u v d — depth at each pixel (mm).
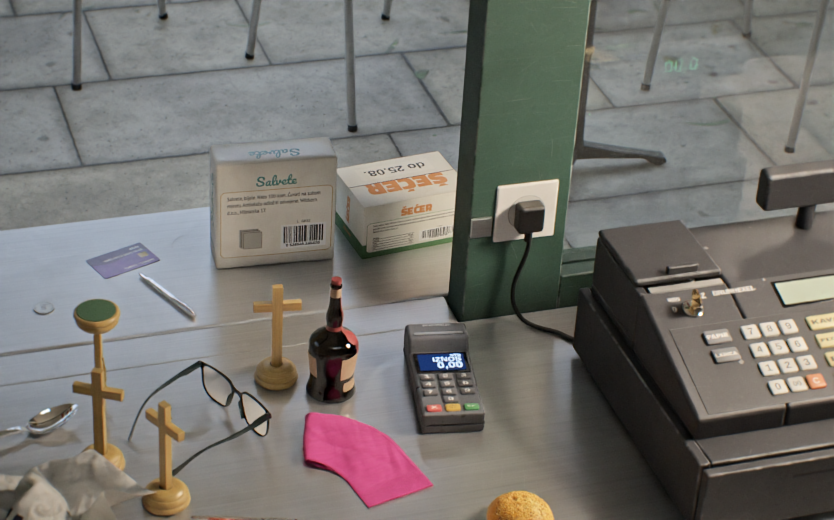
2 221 4432
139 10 5361
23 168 4630
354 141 4820
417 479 2320
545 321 2613
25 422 2377
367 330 2574
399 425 2408
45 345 2511
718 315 2344
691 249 2419
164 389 2445
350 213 2722
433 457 2360
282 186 2626
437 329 2498
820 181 2451
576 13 2400
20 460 2317
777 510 2266
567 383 2499
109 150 4721
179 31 5269
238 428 2387
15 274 2642
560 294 2633
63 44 5169
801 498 2268
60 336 2529
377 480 2314
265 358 2471
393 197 2695
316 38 5278
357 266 2702
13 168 4628
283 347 2533
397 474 2325
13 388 2432
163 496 2239
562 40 2415
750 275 2396
